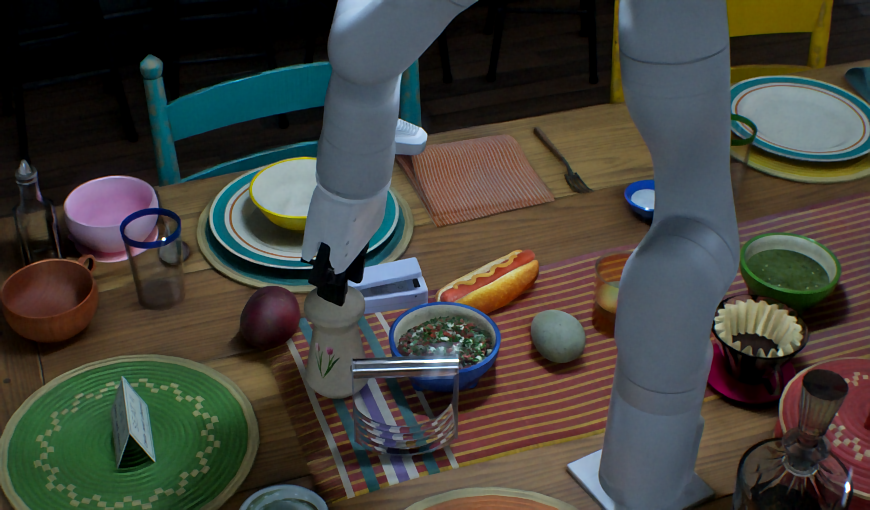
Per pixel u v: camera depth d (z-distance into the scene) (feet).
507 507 4.251
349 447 4.490
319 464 4.437
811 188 5.774
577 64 11.729
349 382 4.617
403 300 5.058
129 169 10.373
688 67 3.223
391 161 3.897
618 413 4.032
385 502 4.297
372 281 4.970
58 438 4.509
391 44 3.415
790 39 12.177
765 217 5.578
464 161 5.848
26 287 5.066
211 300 5.151
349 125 3.708
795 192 5.748
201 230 5.498
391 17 3.369
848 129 6.106
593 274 5.259
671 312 3.637
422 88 11.375
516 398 4.681
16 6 11.067
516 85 11.419
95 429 4.548
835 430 4.056
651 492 4.157
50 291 5.113
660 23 3.189
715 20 3.195
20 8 11.097
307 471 4.411
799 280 5.011
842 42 12.148
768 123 6.160
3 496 4.315
